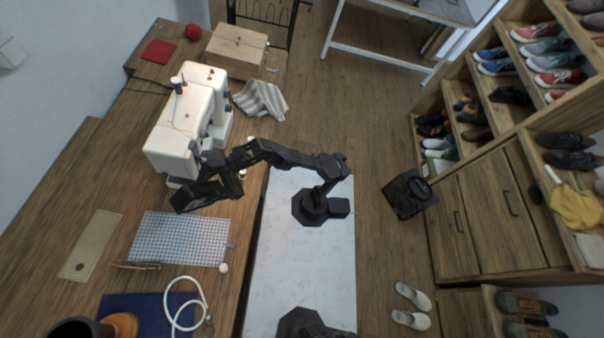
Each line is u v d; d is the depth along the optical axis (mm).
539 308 1227
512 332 1185
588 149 1322
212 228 878
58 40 796
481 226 1452
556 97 1239
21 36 685
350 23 3157
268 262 1046
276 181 1235
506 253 1280
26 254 727
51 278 714
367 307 1579
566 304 1284
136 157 939
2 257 712
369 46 3005
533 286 1408
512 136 1393
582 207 1102
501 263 1295
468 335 1385
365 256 1737
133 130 988
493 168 1450
